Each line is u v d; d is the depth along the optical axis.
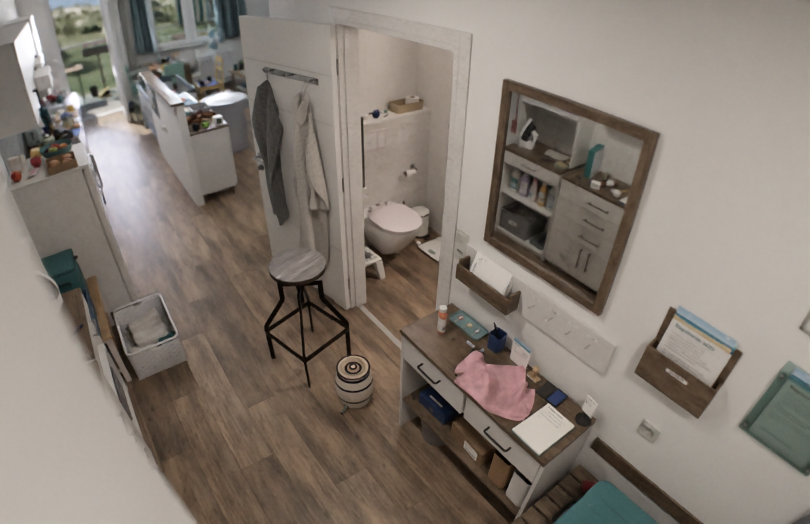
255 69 2.985
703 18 1.005
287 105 2.919
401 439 2.654
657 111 1.215
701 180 1.176
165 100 4.279
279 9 2.878
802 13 0.806
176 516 0.512
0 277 0.238
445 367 2.060
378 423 2.745
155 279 3.827
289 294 3.701
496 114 1.735
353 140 2.828
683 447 1.492
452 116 1.925
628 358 1.599
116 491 0.301
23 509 0.144
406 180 4.134
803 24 0.814
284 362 3.127
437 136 3.949
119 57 7.241
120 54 7.226
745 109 1.007
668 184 1.267
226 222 4.572
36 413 0.212
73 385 0.323
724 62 1.007
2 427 0.161
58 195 2.794
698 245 1.247
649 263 1.410
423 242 4.303
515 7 1.473
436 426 2.414
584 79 1.373
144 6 6.891
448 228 2.224
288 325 3.418
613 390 1.706
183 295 3.667
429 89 3.810
